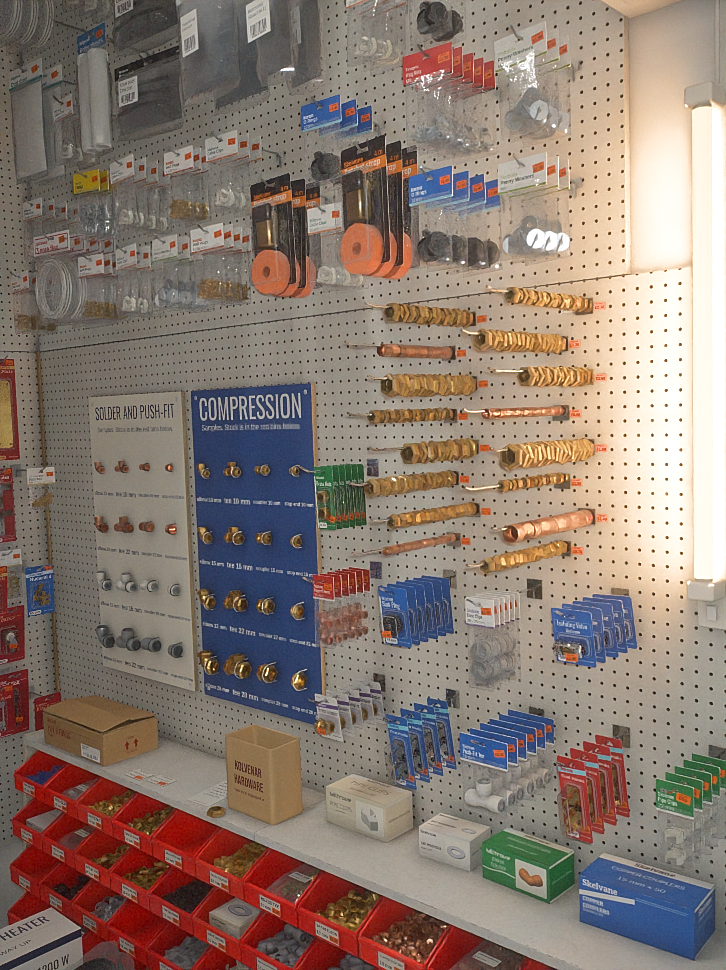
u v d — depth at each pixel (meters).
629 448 1.629
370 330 2.004
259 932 2.031
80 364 2.771
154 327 2.514
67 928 2.299
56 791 2.573
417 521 1.711
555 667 1.764
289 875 2.005
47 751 2.592
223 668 2.345
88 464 2.785
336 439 2.097
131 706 2.623
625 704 1.673
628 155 1.601
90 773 2.651
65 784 2.593
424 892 1.743
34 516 2.943
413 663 1.998
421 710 1.853
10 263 2.860
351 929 1.856
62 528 2.913
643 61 1.578
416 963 1.684
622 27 1.577
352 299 2.032
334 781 2.189
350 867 1.848
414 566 1.975
